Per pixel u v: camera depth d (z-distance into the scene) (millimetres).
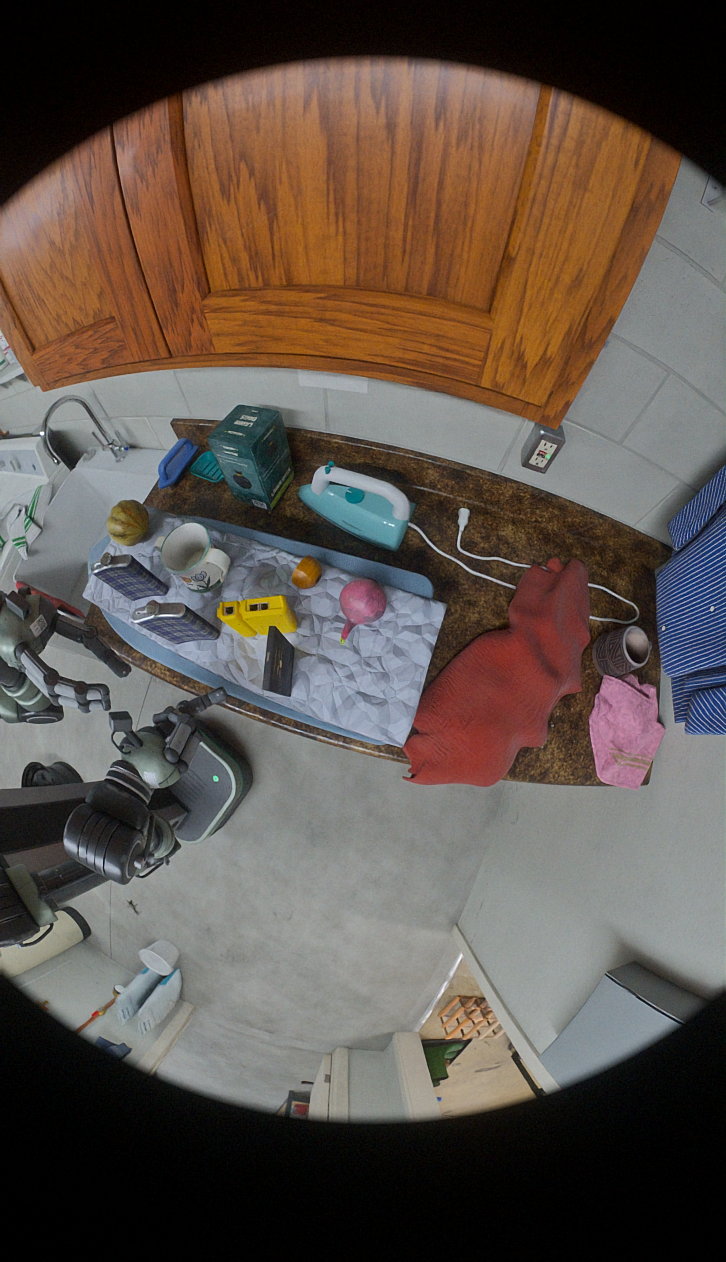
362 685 501
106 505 1088
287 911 1026
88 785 654
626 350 323
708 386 279
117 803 223
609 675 608
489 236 110
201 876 1055
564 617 618
